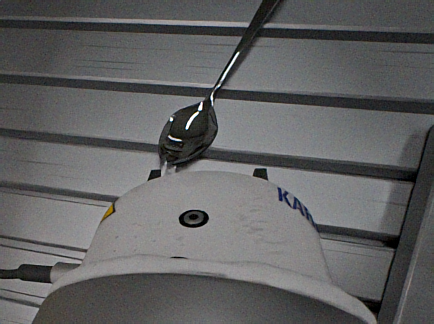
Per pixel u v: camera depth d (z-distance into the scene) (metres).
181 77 0.169
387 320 0.145
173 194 0.059
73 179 0.182
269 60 0.161
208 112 0.165
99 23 0.180
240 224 0.050
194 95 0.176
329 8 0.155
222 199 0.055
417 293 0.137
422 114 0.148
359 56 0.153
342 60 0.154
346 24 0.154
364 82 0.153
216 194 0.056
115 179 0.177
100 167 0.179
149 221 0.056
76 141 0.190
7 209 0.190
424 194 0.140
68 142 0.195
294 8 0.158
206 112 0.165
